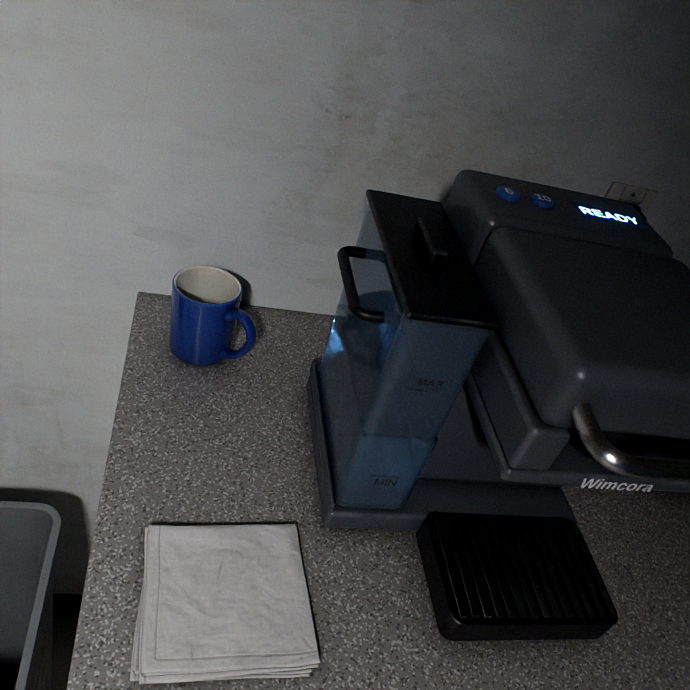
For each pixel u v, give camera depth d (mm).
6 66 646
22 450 1041
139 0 619
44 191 744
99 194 755
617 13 675
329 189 785
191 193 768
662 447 530
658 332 453
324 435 675
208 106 699
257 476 671
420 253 534
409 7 651
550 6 664
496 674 571
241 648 526
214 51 661
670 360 428
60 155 717
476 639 579
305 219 810
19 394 957
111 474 630
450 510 660
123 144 717
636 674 604
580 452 499
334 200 796
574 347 413
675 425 441
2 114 678
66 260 811
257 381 778
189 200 774
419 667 559
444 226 583
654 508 782
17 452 1043
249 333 728
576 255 515
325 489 637
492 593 582
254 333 733
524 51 694
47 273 820
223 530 601
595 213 595
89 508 1165
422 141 755
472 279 523
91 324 884
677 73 728
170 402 719
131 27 635
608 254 533
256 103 703
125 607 536
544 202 573
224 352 767
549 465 465
